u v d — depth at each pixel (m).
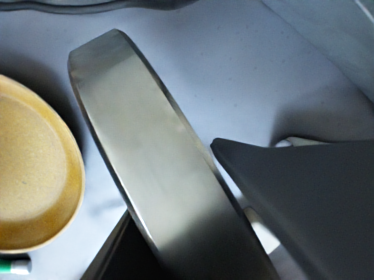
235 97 0.219
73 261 0.255
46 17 0.182
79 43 0.191
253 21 0.201
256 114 0.226
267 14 0.200
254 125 0.229
